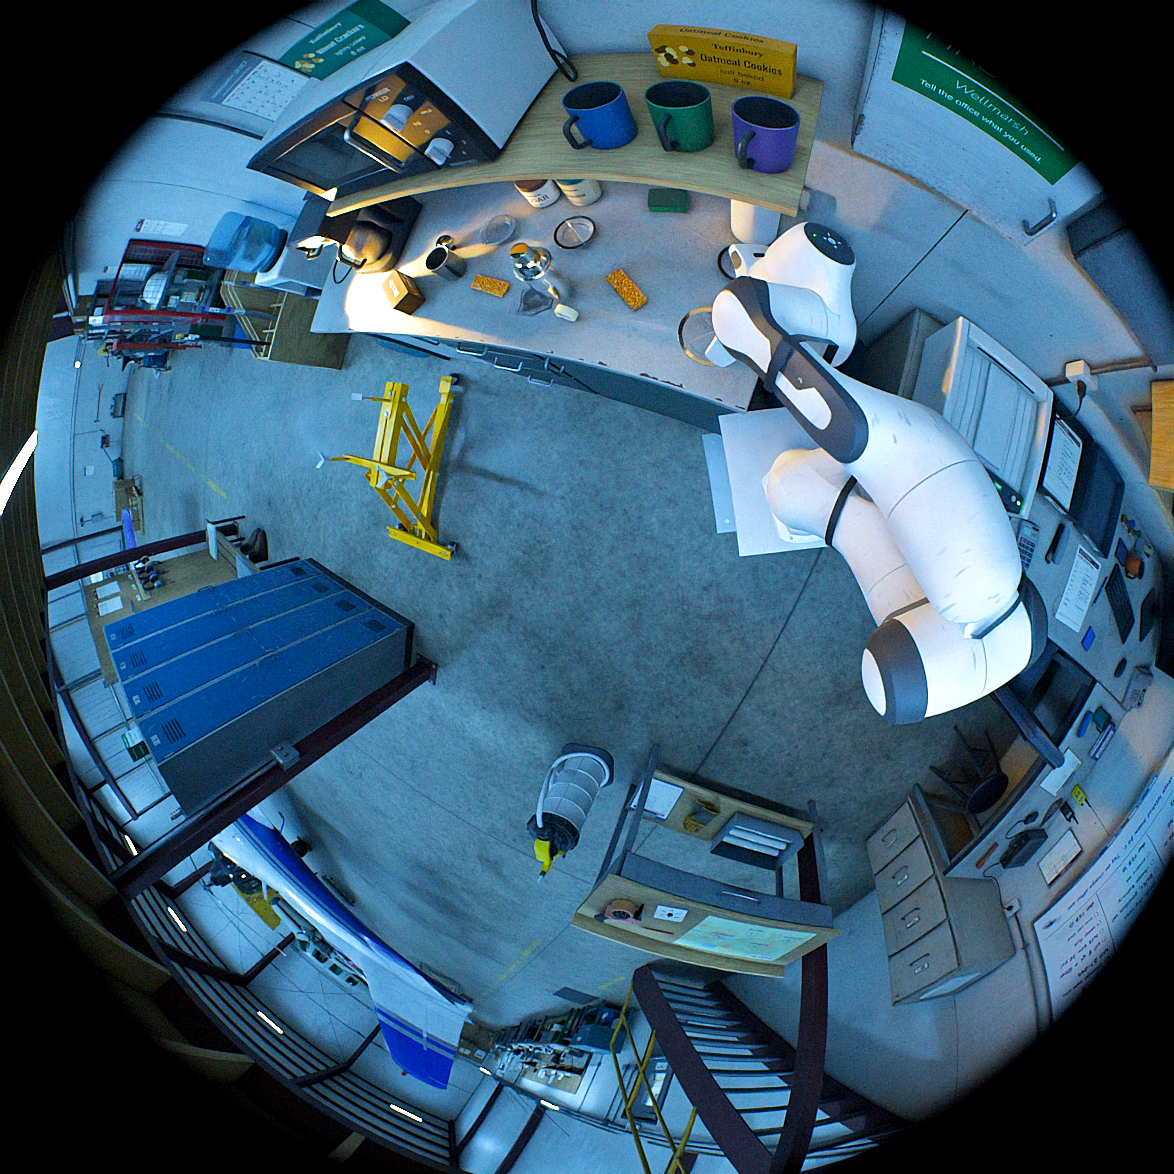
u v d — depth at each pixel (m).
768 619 1.753
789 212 0.304
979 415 0.603
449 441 2.017
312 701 1.660
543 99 0.303
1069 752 0.686
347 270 0.955
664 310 0.754
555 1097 2.477
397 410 1.539
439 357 1.816
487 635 2.254
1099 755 0.568
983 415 0.589
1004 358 0.496
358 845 4.039
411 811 3.145
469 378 1.890
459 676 2.411
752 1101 0.787
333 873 5.266
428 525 2.012
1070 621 0.659
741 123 0.206
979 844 0.918
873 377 1.035
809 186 0.486
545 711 2.270
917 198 0.327
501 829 2.761
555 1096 2.511
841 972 1.512
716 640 1.855
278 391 2.399
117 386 4.858
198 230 0.681
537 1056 4.641
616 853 2.458
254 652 1.552
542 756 2.380
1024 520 0.682
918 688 0.247
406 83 0.146
